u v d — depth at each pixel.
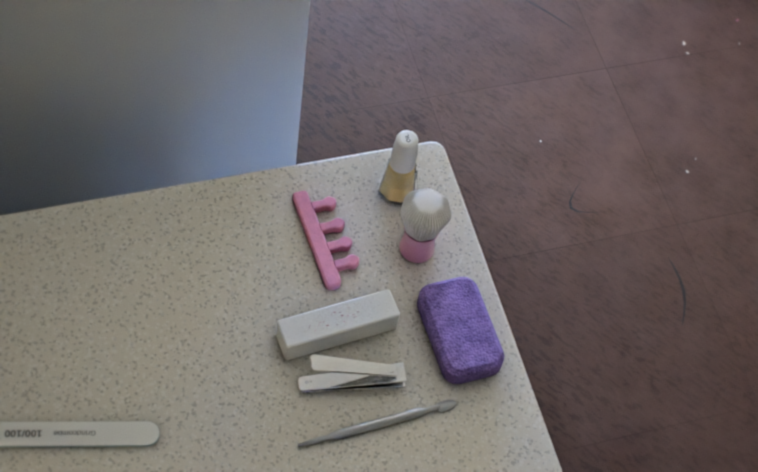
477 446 1.017
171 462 0.985
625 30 2.188
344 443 1.007
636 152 2.059
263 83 1.194
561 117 2.079
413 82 2.084
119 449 0.986
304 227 1.095
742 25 2.221
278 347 1.043
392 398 1.031
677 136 2.084
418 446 1.012
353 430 1.006
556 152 2.043
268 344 1.043
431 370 1.047
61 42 1.073
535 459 1.017
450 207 1.129
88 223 1.083
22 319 1.032
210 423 1.004
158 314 1.047
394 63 2.100
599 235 1.972
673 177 2.042
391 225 1.113
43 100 1.129
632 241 1.973
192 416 1.005
